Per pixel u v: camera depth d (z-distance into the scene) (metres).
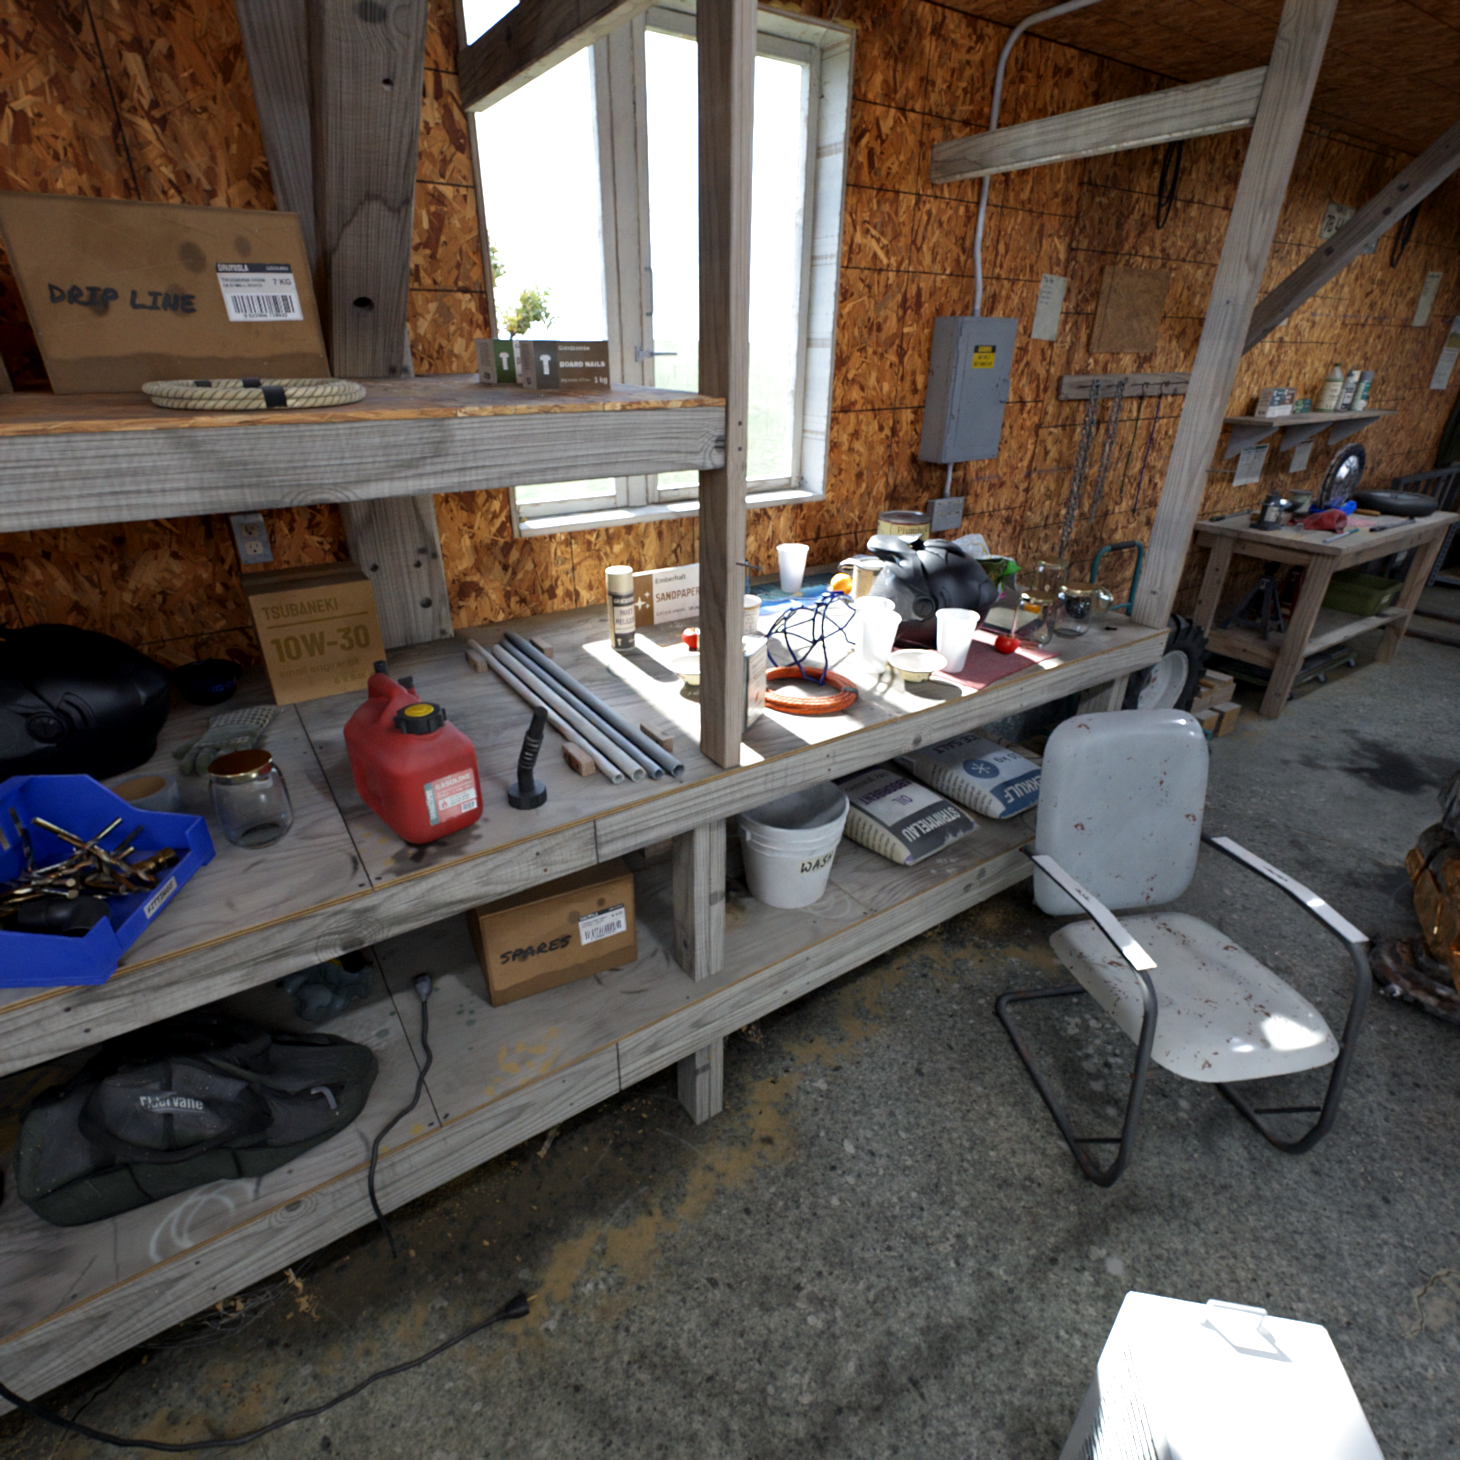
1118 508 3.668
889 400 2.667
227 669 1.655
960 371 2.643
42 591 1.618
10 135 1.363
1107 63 2.641
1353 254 3.158
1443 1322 1.536
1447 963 2.104
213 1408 1.396
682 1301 1.558
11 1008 0.929
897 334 2.581
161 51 1.425
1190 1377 0.981
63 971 0.941
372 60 1.199
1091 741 1.880
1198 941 1.907
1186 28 2.383
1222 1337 1.020
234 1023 1.441
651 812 1.375
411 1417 1.387
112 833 1.161
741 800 1.489
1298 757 3.629
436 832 1.213
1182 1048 1.582
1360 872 2.843
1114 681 2.226
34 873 1.050
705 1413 1.396
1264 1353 1.005
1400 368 4.777
